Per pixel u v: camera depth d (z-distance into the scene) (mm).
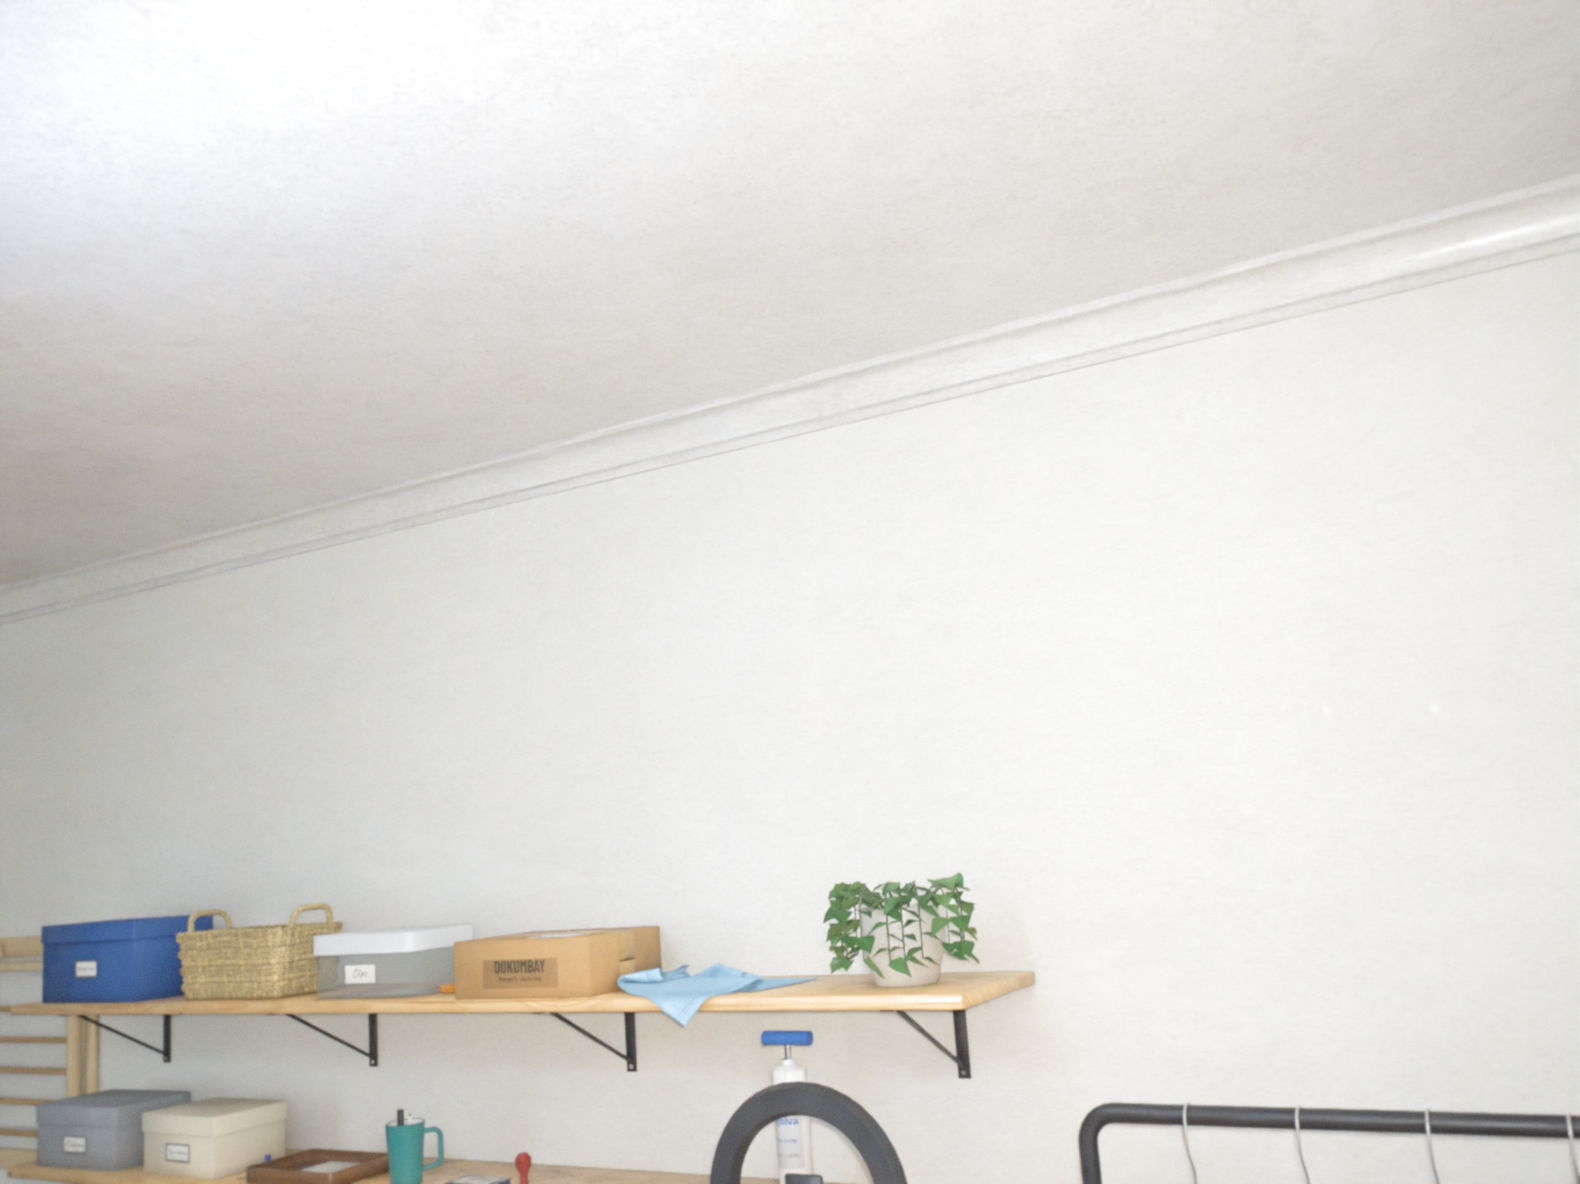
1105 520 2296
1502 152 1836
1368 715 2058
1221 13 1470
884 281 2113
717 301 2143
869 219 1898
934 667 2419
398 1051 2933
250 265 1900
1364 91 1652
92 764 3571
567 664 2829
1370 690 2061
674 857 2643
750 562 2636
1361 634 2076
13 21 1336
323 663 3187
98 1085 3409
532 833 2822
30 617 3779
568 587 2851
